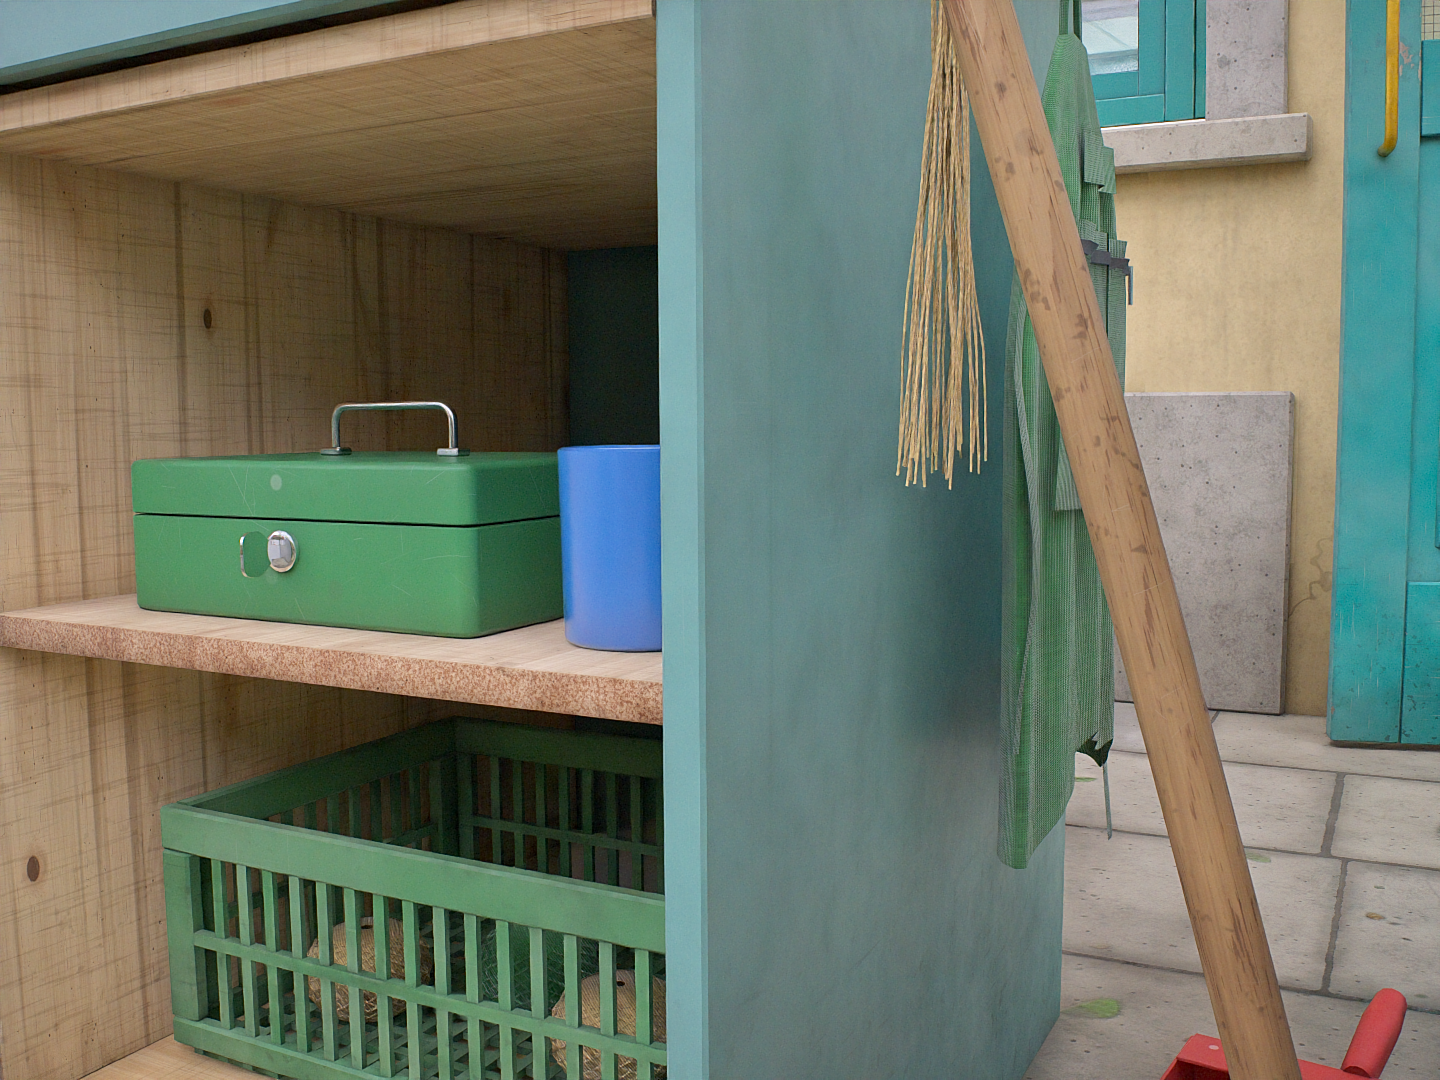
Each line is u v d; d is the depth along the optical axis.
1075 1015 1.149
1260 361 2.270
